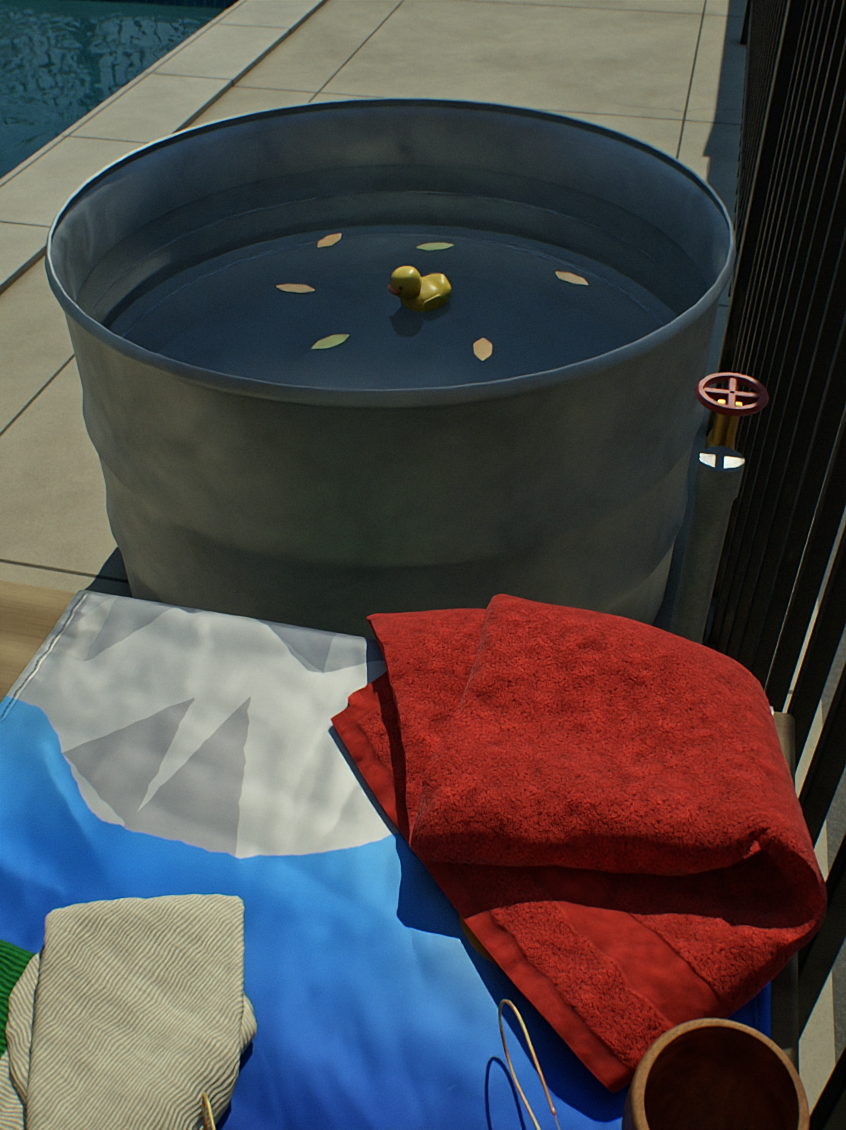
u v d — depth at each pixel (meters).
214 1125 0.390
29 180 3.106
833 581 0.686
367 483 1.278
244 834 0.525
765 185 1.838
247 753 0.562
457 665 0.571
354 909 0.495
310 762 0.557
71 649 0.619
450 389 1.194
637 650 0.560
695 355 1.417
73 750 0.565
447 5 4.492
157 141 1.748
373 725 0.565
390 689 0.580
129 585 1.856
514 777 0.498
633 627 0.579
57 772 0.554
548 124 1.843
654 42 4.097
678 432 1.479
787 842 0.451
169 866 0.512
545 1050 0.446
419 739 0.537
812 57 1.418
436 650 0.580
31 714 0.583
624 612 1.604
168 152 1.772
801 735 0.776
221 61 3.897
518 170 1.911
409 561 1.345
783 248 1.379
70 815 0.534
